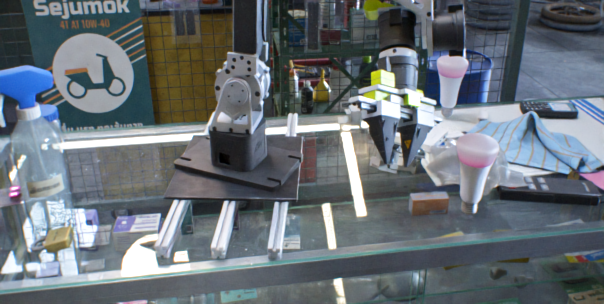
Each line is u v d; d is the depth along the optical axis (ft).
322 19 8.542
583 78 14.082
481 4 19.119
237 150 3.245
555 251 3.072
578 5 18.694
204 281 2.773
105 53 7.226
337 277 2.900
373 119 2.750
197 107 7.960
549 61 15.170
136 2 7.030
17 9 6.982
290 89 8.919
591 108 4.394
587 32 17.517
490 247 2.982
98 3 6.962
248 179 3.225
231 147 3.254
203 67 7.589
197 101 7.923
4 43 7.060
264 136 3.396
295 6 20.138
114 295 2.720
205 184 3.241
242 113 3.167
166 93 7.802
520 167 3.592
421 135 2.933
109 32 7.127
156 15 7.347
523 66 14.821
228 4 7.613
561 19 17.566
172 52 7.581
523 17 7.971
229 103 3.156
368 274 2.925
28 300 2.653
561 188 3.255
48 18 6.937
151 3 7.908
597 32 17.522
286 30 7.578
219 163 3.334
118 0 6.985
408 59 2.840
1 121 2.780
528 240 3.005
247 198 3.121
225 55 7.716
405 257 2.916
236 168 3.297
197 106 7.954
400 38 2.858
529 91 13.329
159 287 2.744
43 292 2.648
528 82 13.831
